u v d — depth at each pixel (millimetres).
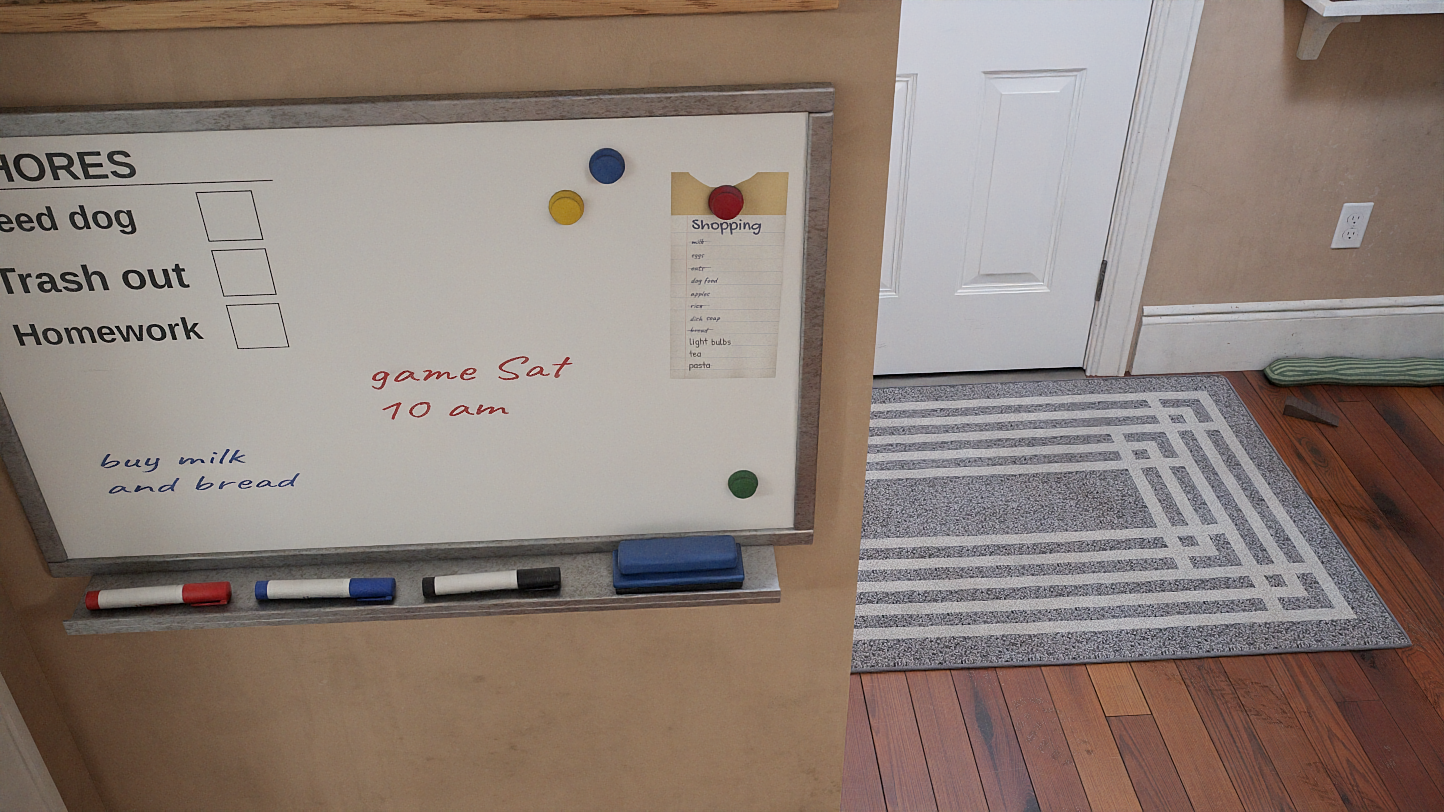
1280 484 2726
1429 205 2882
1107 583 2483
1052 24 2592
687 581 1185
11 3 914
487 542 1229
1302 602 2434
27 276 1041
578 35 962
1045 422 2922
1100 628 2385
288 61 962
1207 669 2309
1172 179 2810
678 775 1469
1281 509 2660
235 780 1434
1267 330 3037
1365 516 2652
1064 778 2115
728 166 1017
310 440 1152
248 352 1095
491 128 988
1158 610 2422
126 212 1013
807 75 989
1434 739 2173
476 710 1388
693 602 1184
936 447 2850
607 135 997
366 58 963
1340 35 2638
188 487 1176
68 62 953
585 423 1157
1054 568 2521
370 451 1163
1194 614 2410
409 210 1025
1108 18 2591
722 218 1030
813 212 1038
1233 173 2810
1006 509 2670
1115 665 2320
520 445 1168
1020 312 2991
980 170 2782
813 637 1350
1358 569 2510
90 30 923
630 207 1034
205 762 1414
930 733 2196
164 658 1318
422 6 925
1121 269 2920
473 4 926
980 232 2868
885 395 3019
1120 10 2582
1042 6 2569
